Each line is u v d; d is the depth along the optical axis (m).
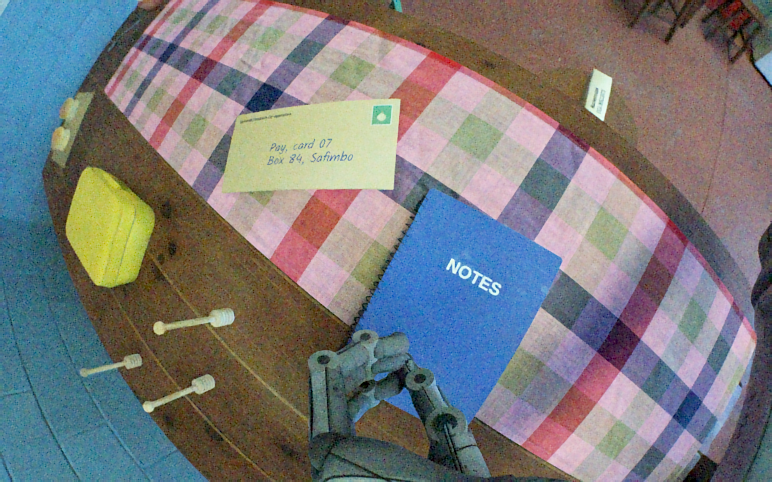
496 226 0.264
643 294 0.249
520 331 0.257
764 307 0.100
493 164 0.276
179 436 0.322
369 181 0.289
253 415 0.305
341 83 0.301
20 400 0.303
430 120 0.286
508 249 0.261
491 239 0.264
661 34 0.888
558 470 0.256
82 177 0.285
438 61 0.287
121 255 0.290
